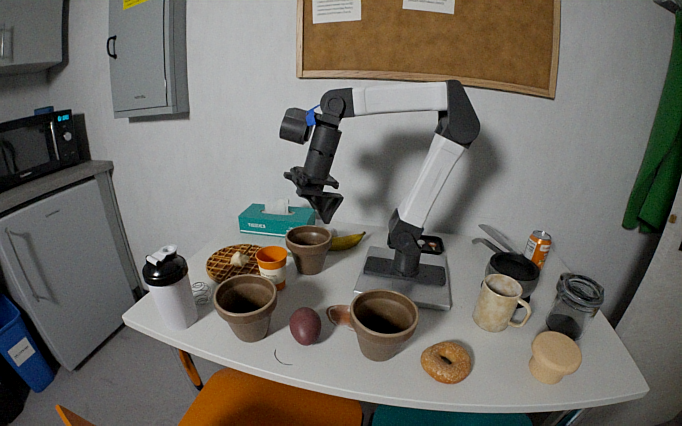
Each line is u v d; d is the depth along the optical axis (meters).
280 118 0.917
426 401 0.370
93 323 1.077
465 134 0.500
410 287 0.620
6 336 0.650
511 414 0.564
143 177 1.158
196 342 0.464
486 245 0.771
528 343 0.456
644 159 0.613
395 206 0.939
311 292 0.625
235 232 0.886
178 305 0.467
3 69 0.708
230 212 1.105
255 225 0.864
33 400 0.710
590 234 0.799
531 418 0.861
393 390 0.392
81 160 1.212
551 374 0.355
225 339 0.480
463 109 0.484
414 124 0.829
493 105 0.750
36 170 0.881
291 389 0.686
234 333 0.471
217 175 1.056
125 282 1.300
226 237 0.853
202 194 1.107
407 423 0.579
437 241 0.850
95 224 1.105
